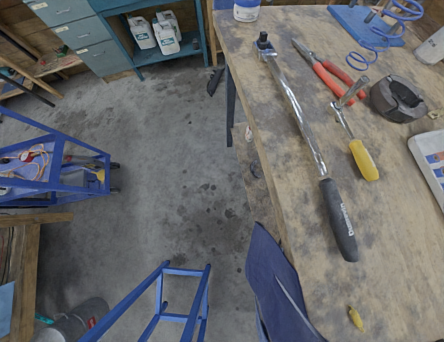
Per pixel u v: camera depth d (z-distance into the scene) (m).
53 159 0.562
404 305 0.136
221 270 0.896
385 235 0.161
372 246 0.158
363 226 0.166
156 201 1.031
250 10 0.266
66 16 0.779
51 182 0.537
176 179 1.077
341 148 0.198
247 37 0.273
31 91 1.103
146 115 1.247
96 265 0.891
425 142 0.198
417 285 0.142
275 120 0.211
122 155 1.137
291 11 0.312
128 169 1.102
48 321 0.762
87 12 0.797
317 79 0.238
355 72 0.247
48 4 0.700
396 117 0.200
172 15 1.084
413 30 0.305
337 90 0.219
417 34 0.300
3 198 0.502
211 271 0.894
